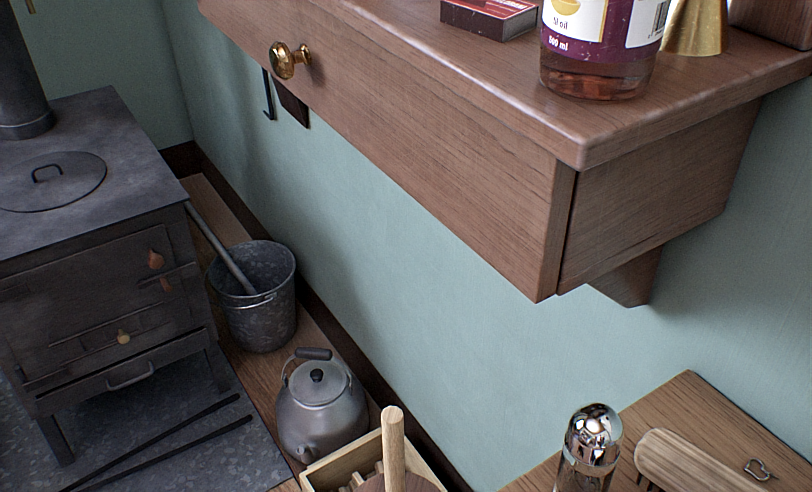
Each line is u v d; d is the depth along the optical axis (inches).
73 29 68.41
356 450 48.55
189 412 56.11
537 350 32.02
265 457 52.64
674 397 22.70
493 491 42.29
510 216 16.71
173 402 56.95
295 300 66.55
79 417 55.92
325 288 57.52
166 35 73.77
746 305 20.78
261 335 59.35
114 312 47.34
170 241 47.13
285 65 23.18
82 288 44.99
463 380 40.30
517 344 33.42
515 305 32.29
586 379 29.43
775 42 16.37
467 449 43.48
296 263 62.51
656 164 16.67
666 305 23.71
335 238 50.87
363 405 52.31
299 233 58.35
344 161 44.09
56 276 43.51
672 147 16.66
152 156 49.79
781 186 18.40
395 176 21.41
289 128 51.00
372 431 49.92
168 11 70.40
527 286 17.16
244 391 57.72
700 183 18.44
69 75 70.47
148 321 49.35
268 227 66.58
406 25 17.65
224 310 58.50
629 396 27.29
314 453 50.09
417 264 40.08
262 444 53.57
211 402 56.87
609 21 12.82
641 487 20.15
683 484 18.57
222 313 65.32
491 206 17.28
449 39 16.88
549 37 13.82
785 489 20.02
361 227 45.61
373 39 18.60
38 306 43.92
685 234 21.85
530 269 16.78
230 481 51.08
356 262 48.82
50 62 68.84
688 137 16.83
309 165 50.10
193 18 63.11
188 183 83.08
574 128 13.31
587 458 17.44
